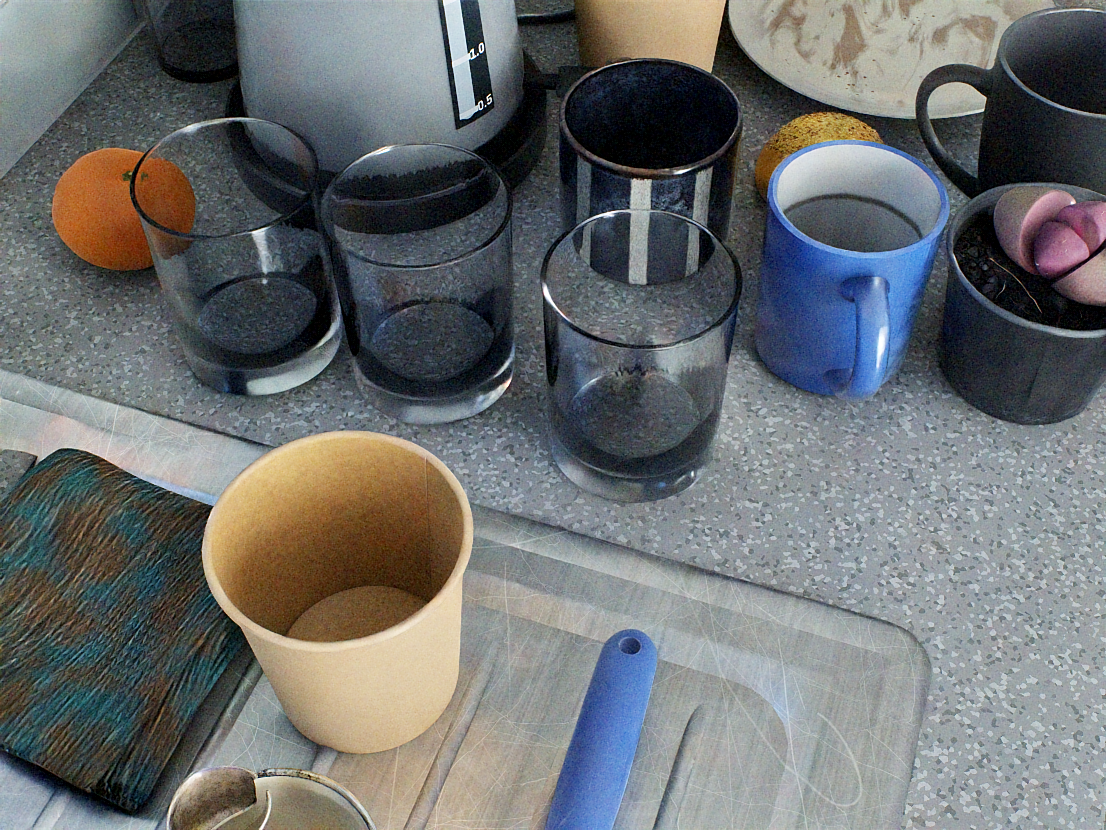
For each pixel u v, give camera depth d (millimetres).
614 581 597
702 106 710
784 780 543
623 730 537
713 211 682
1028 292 623
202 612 571
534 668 577
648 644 568
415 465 531
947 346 659
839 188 661
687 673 575
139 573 593
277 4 668
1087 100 716
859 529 617
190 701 552
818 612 585
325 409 665
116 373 681
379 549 578
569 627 589
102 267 730
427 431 656
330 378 678
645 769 548
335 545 574
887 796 531
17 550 595
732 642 577
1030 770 542
